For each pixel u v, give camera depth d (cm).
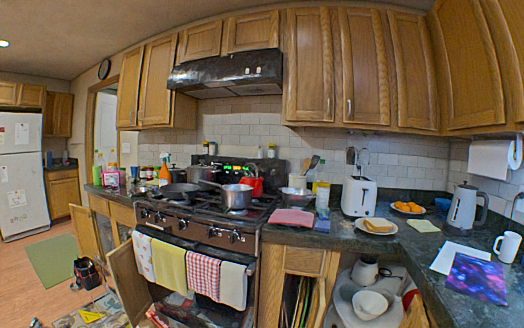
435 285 33.6
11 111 140.8
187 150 162.8
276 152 139.8
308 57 96.7
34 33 86.2
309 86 98.4
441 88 72.8
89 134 226.6
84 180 234.8
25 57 113.9
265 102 138.4
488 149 47.0
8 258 87.5
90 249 132.8
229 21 107.6
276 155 140.0
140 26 145.0
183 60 120.4
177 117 133.9
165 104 127.7
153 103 132.2
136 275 96.5
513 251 25.3
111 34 145.6
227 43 109.5
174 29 159.1
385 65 83.5
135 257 94.7
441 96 74.0
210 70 106.9
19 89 125.3
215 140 153.5
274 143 139.2
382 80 85.2
